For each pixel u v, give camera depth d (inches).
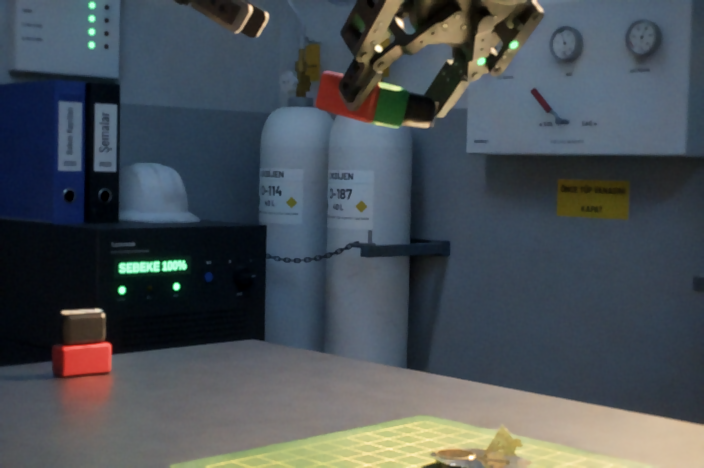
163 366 53.25
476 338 116.54
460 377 118.19
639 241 102.75
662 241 101.09
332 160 116.70
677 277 100.11
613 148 99.45
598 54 100.33
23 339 104.10
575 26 101.98
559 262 109.02
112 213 104.29
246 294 106.05
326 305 118.33
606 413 45.04
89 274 95.78
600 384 106.02
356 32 29.32
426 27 29.20
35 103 102.49
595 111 100.68
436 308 120.35
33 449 37.31
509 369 113.60
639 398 103.09
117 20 119.70
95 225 99.68
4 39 113.02
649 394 102.35
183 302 101.17
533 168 110.96
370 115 30.53
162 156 126.66
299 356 56.97
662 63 95.86
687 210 99.28
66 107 100.89
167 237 99.60
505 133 107.86
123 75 122.65
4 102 106.60
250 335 106.66
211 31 130.34
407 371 53.43
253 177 135.74
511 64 107.18
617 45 98.94
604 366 105.67
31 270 102.78
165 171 109.32
